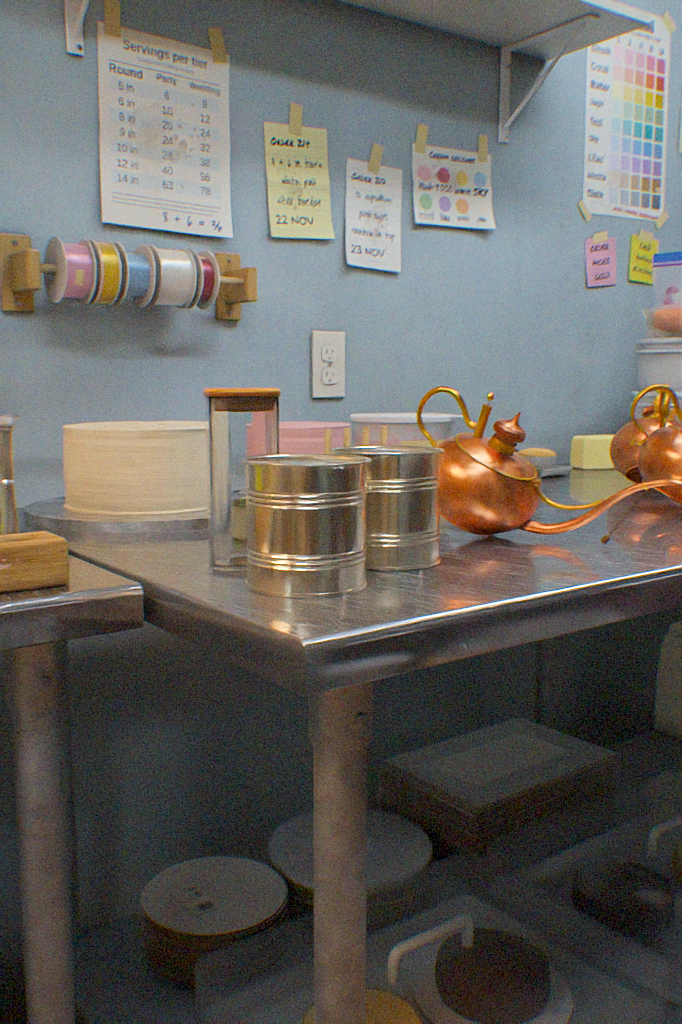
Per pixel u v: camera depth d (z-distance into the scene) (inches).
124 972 49.58
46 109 51.39
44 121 51.41
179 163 56.18
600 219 78.99
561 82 74.35
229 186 58.21
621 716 89.21
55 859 31.96
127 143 54.17
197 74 56.26
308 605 27.88
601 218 79.05
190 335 58.09
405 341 68.19
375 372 66.92
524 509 38.52
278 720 65.58
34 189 51.53
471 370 72.38
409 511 32.66
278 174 60.25
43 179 51.75
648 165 81.73
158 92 54.93
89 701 57.06
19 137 50.74
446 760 63.89
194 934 47.88
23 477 53.07
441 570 32.92
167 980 48.92
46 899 31.96
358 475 29.19
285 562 28.83
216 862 54.99
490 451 38.78
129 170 54.41
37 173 51.52
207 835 63.26
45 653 30.70
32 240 51.79
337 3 61.42
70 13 51.34
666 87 81.88
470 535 40.23
